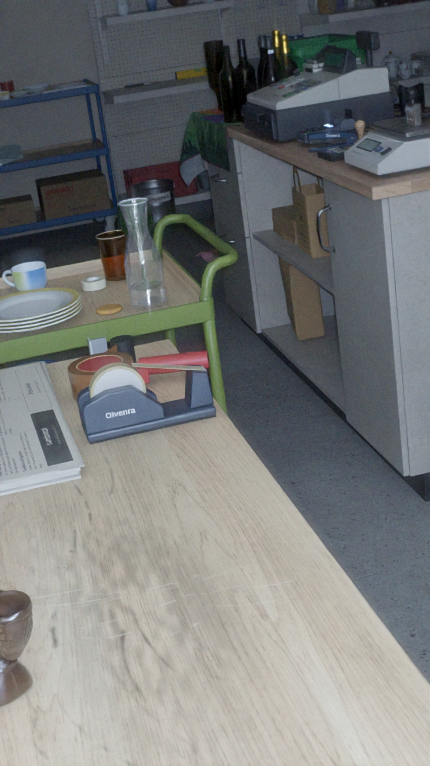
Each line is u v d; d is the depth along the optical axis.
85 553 1.372
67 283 2.506
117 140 7.186
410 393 3.075
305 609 1.193
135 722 1.051
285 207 4.279
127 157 7.235
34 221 6.796
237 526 1.386
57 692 1.112
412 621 2.655
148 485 1.528
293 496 3.339
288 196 4.347
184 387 1.859
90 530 1.427
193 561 1.319
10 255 6.786
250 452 1.585
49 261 6.508
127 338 1.966
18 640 1.062
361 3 7.294
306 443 3.680
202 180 6.989
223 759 0.986
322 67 3.857
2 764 1.018
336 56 3.710
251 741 1.004
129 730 1.041
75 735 1.044
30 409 1.812
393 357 3.037
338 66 3.683
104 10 6.917
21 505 1.521
